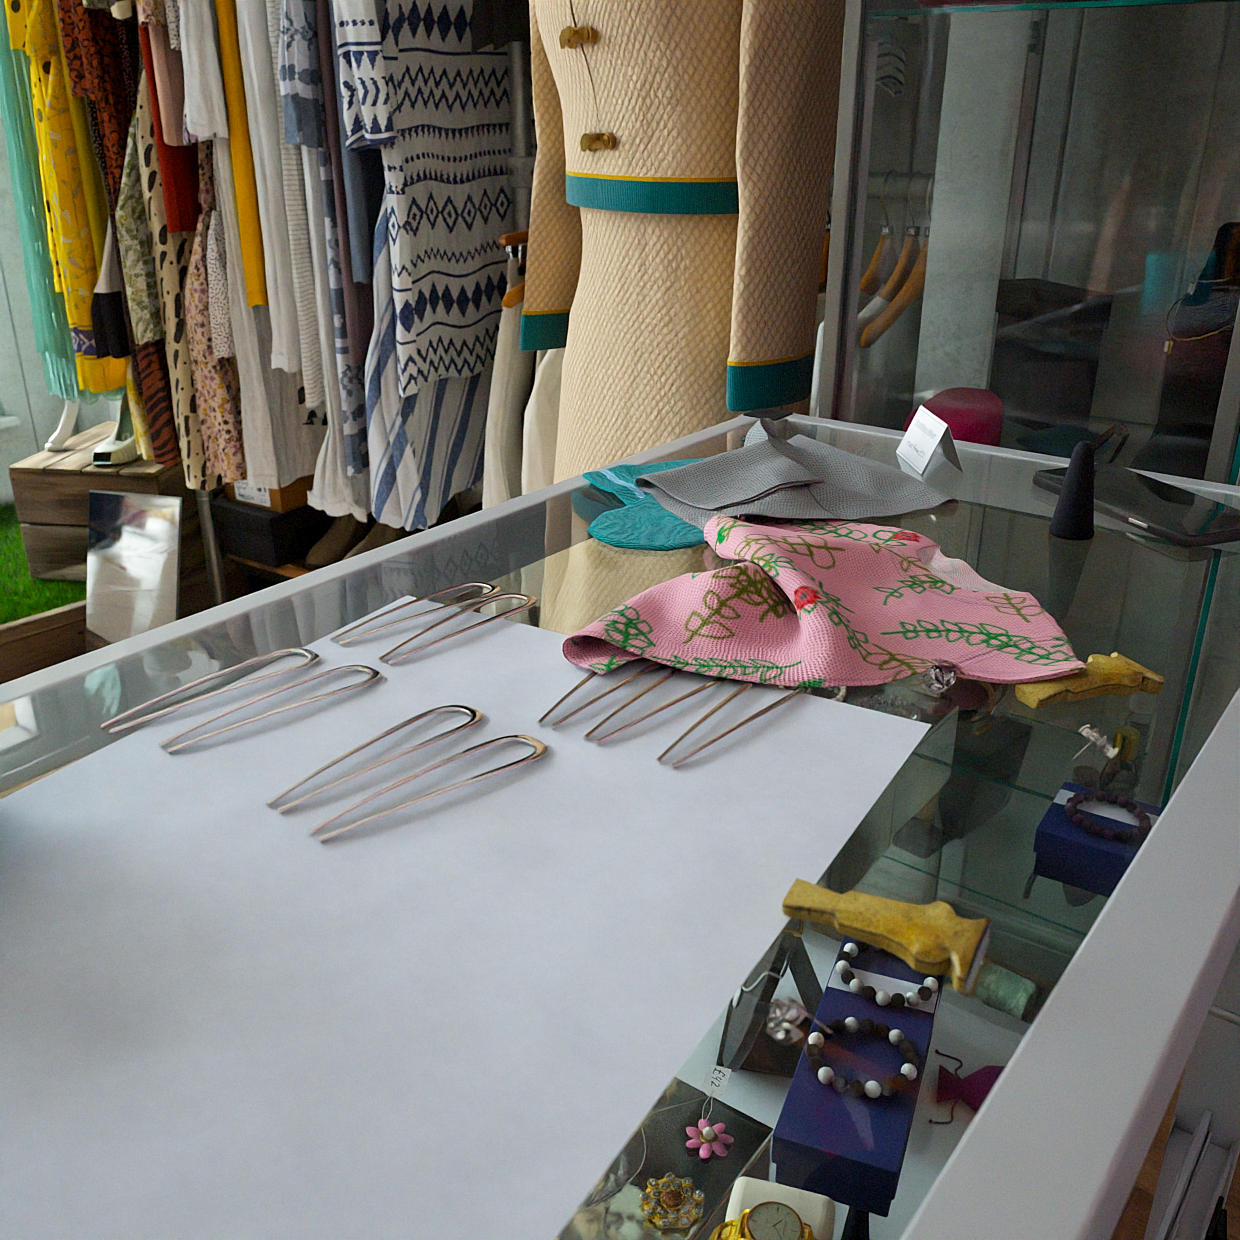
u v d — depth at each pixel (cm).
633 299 121.1
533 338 140.2
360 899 41.0
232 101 186.7
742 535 68.0
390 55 171.2
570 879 42.1
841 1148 61.5
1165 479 87.0
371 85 167.6
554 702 54.5
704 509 78.0
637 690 55.7
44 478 262.9
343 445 200.1
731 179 112.4
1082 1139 31.5
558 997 36.5
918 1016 70.5
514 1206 29.6
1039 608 64.3
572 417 133.1
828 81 108.1
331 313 191.6
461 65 183.5
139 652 59.5
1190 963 38.0
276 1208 29.6
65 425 273.0
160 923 39.8
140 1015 35.8
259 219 195.4
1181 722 98.1
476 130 189.5
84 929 39.5
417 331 188.0
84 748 58.2
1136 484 83.0
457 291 194.3
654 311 119.7
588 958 38.2
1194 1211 93.4
